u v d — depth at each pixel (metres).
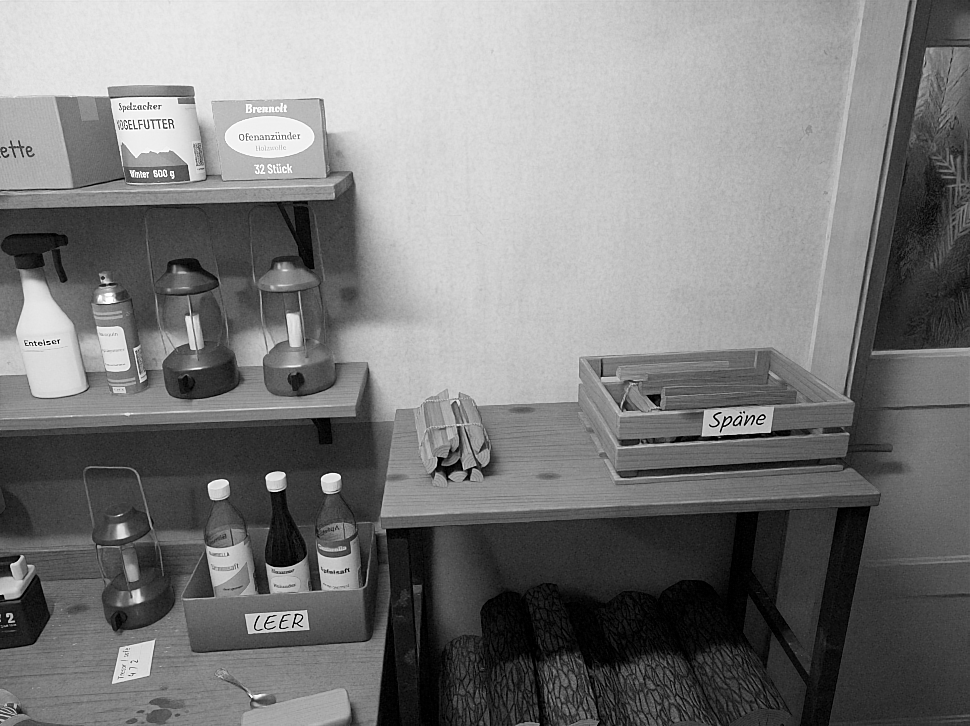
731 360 1.227
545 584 1.421
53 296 1.209
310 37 1.094
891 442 1.578
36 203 0.947
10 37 1.073
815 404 0.998
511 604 1.376
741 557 1.406
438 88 1.128
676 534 1.439
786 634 1.237
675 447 1.000
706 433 0.996
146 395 1.143
